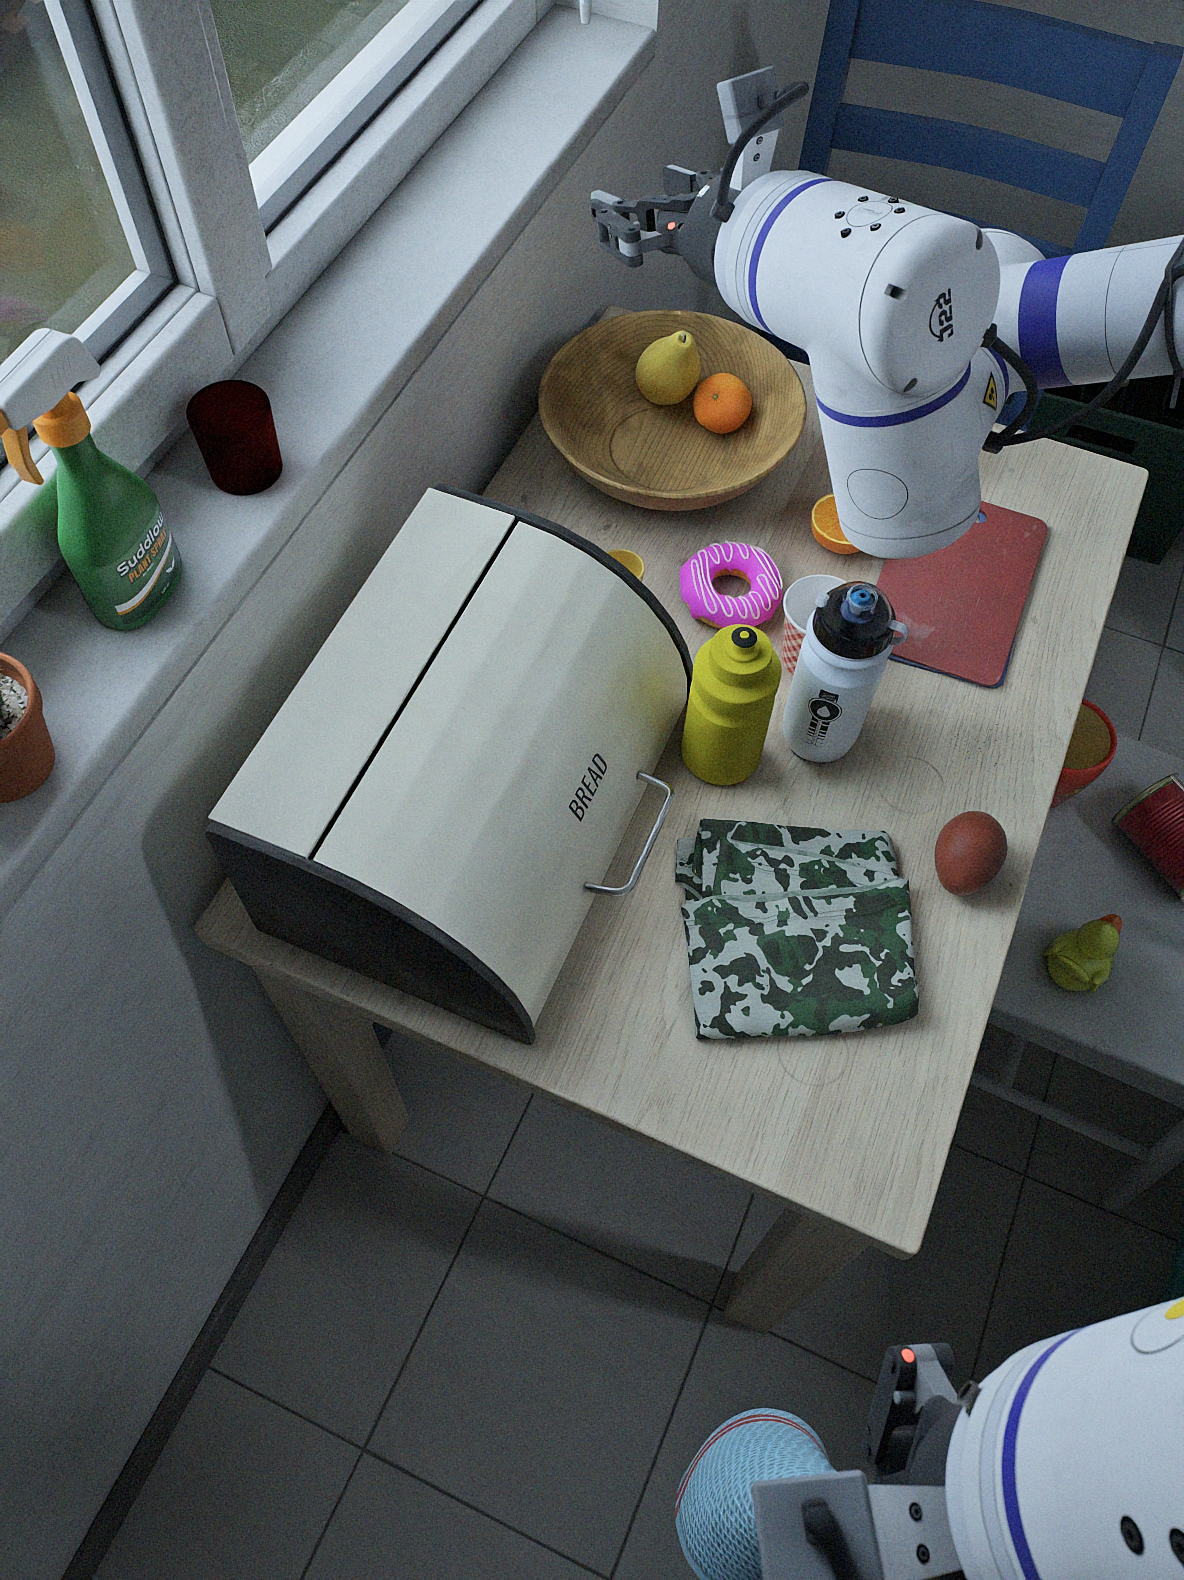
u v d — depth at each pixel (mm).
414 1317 1586
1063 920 1381
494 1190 1668
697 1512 756
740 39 1625
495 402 1300
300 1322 1582
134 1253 1239
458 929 906
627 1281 1611
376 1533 1466
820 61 1508
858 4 1447
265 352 1070
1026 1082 1752
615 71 1294
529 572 1029
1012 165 1534
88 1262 1148
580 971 1040
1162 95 1404
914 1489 392
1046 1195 1673
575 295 1404
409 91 1184
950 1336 1583
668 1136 970
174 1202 1287
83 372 776
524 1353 1567
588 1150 1697
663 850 1099
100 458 817
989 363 837
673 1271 1618
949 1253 1634
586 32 1330
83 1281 1153
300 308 1100
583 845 1011
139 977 1036
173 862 1018
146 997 1061
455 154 1217
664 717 1111
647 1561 1455
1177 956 1361
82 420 782
